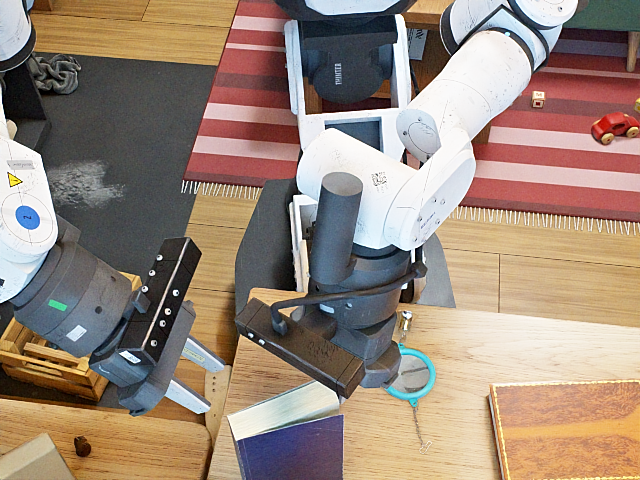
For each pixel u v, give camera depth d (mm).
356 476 1003
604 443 987
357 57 1203
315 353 753
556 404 1017
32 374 1824
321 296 744
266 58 2511
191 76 2476
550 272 2027
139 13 2663
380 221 717
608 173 2205
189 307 866
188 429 1310
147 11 2668
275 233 1902
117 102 2417
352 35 1160
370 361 825
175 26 2620
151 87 2452
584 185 2182
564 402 1018
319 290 788
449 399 1061
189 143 2312
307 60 1254
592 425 1000
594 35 2539
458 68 796
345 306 779
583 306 1967
